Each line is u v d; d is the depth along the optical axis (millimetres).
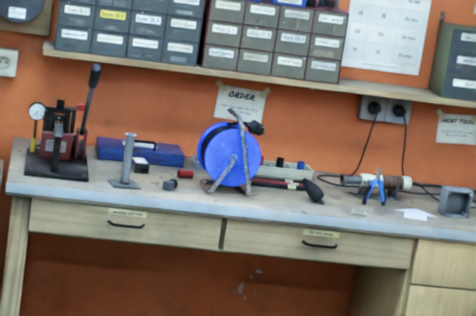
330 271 4503
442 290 3934
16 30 4149
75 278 4389
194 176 4060
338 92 4362
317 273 4498
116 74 4251
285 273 4483
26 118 4245
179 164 4145
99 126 4282
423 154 4451
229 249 3822
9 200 4299
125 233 3769
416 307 3936
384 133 4416
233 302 4482
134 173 3984
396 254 3894
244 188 3940
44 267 4366
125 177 3806
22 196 3690
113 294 4419
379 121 4404
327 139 4394
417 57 4364
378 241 3877
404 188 4155
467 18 4363
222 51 4109
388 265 3899
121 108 4278
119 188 3778
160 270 4422
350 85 4208
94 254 4378
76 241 4360
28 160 3898
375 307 4211
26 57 4200
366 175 4105
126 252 4392
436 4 4338
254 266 4462
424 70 4384
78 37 4040
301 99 4351
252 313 4500
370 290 4291
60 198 3704
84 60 4227
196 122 4322
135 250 4394
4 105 4226
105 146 4102
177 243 3797
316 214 3818
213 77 4295
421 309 3939
